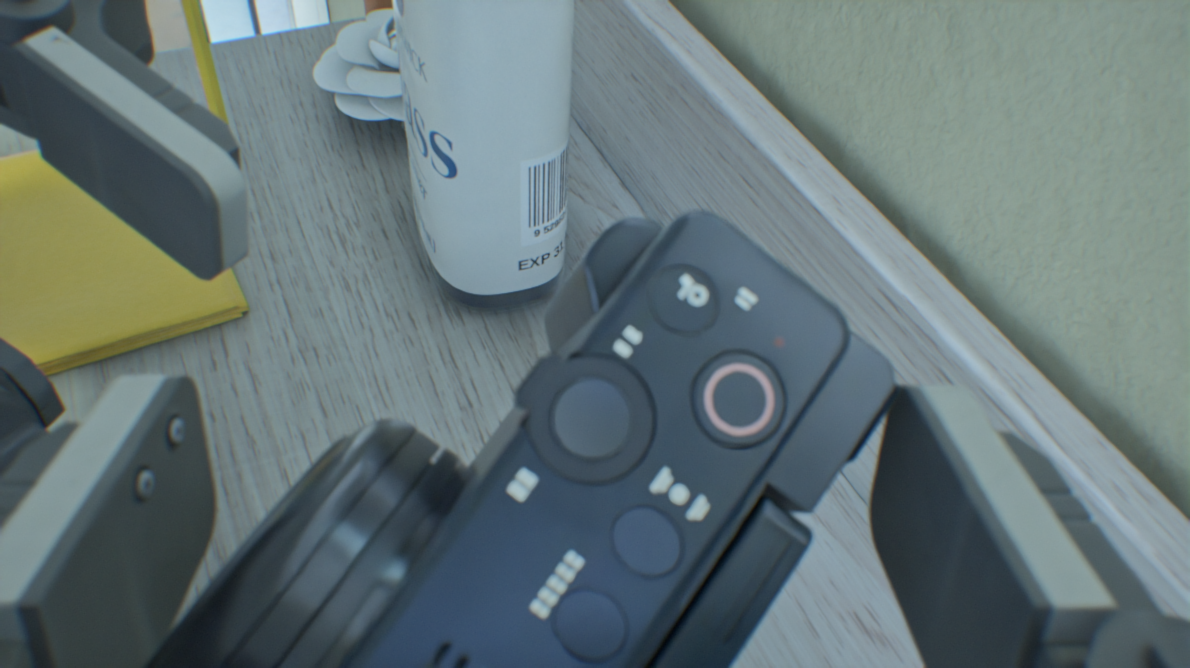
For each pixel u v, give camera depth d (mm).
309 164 485
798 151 355
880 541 117
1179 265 250
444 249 400
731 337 101
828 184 342
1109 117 257
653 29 412
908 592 108
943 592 98
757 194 370
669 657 100
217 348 399
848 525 354
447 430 376
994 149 297
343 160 489
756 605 102
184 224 145
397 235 452
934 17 305
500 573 94
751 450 100
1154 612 78
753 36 399
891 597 335
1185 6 231
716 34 425
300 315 414
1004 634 85
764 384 101
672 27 412
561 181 385
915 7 311
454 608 93
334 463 106
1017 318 307
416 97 364
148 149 137
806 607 331
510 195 374
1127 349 272
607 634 95
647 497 97
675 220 102
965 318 299
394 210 464
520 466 96
